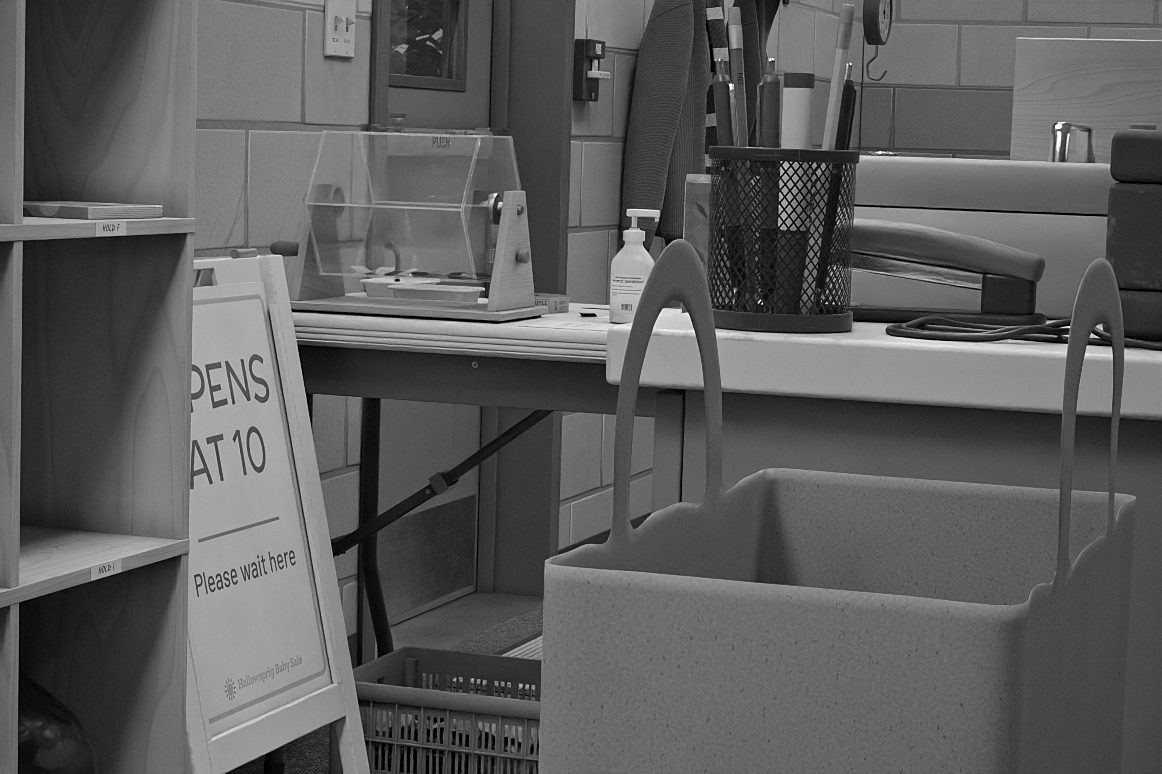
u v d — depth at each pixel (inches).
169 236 122.33
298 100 167.83
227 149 158.76
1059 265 59.77
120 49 122.39
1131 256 52.04
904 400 51.42
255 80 161.77
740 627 29.33
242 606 134.98
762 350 52.32
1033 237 59.89
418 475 206.83
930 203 60.63
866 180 61.14
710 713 29.54
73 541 122.01
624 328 53.35
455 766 151.37
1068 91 159.06
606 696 29.95
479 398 145.78
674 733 29.72
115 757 125.76
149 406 123.47
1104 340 52.11
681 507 35.63
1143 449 50.65
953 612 28.44
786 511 39.86
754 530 39.20
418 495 157.97
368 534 159.35
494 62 215.83
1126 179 52.02
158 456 123.53
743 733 29.43
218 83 157.07
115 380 123.99
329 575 144.26
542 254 216.40
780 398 53.09
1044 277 59.92
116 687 125.41
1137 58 157.46
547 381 144.29
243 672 134.00
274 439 141.33
